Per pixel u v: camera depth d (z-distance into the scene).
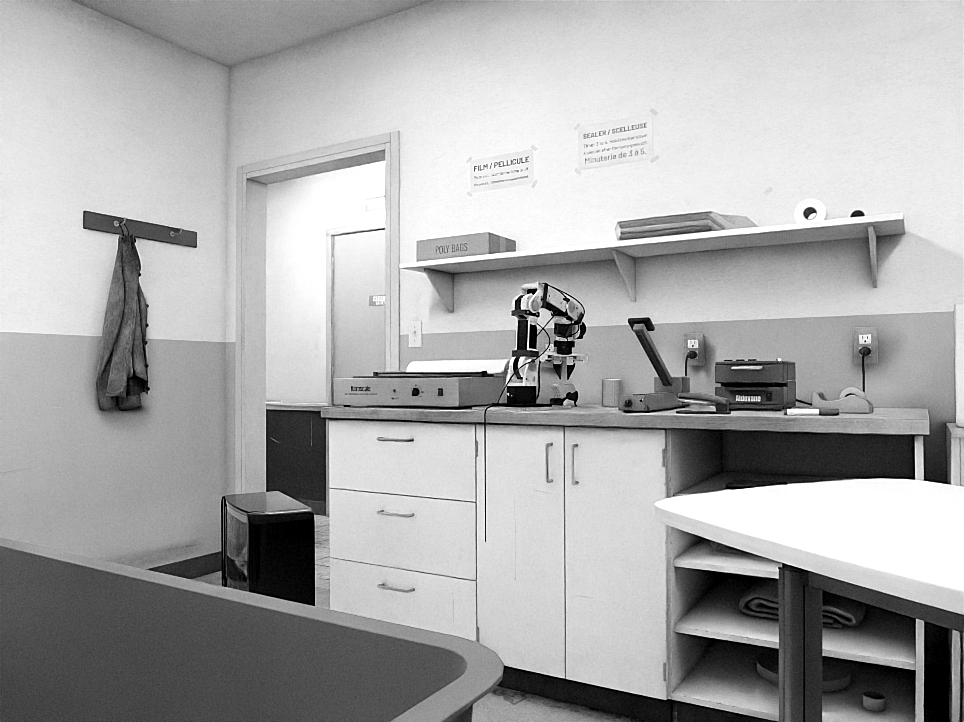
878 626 2.043
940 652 2.252
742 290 2.581
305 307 5.579
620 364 2.807
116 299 3.251
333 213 5.452
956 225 2.252
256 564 2.573
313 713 0.620
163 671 0.723
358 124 3.491
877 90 2.370
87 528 3.256
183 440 3.697
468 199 3.168
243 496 2.972
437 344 3.238
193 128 3.772
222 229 3.925
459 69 3.204
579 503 2.196
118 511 3.386
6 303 2.977
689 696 2.038
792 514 1.224
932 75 2.289
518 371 2.410
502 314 3.073
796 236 2.368
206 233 3.836
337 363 5.409
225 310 3.935
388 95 3.402
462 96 3.193
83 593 0.800
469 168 3.169
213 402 3.858
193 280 3.763
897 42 2.341
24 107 3.044
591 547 2.174
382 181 5.222
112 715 0.760
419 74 3.314
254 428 3.887
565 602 2.221
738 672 2.201
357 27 3.507
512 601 2.305
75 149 3.234
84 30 3.271
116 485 3.381
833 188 2.435
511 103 3.068
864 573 0.883
